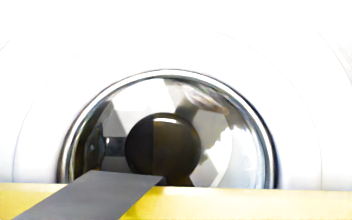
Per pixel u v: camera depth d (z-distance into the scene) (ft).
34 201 0.415
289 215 0.408
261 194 0.430
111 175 0.440
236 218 0.404
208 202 0.418
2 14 0.681
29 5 0.681
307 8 0.694
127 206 0.370
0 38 0.685
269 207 0.415
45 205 0.362
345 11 0.696
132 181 0.427
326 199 0.424
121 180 0.428
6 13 0.681
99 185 0.412
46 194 0.421
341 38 0.700
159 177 0.443
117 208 0.365
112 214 0.353
